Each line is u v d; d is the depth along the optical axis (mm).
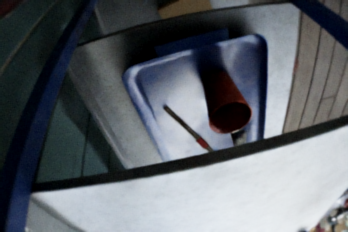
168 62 406
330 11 254
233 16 356
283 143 171
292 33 384
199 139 557
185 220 257
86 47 367
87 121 535
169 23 357
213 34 353
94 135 560
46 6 400
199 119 518
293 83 1668
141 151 583
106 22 594
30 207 190
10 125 263
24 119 218
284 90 488
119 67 405
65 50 318
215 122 416
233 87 390
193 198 214
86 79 413
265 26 372
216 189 206
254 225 322
